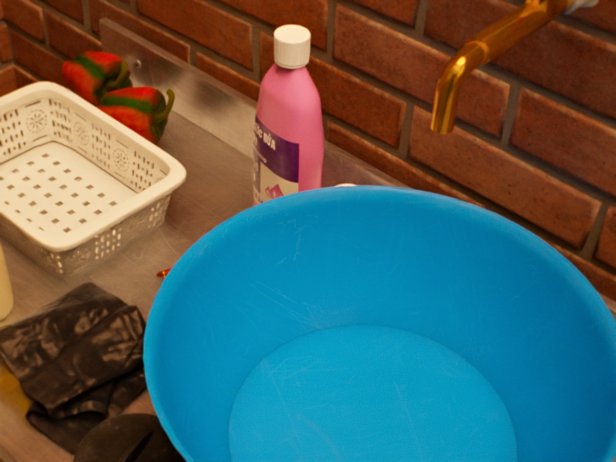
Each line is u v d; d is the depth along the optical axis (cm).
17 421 86.2
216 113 118.1
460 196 97.8
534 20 67.9
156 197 100.1
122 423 84.3
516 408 88.0
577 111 83.0
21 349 90.4
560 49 80.9
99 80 119.4
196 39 116.7
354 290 96.0
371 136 103.2
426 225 93.2
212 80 116.4
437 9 88.1
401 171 102.1
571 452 78.0
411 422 87.3
